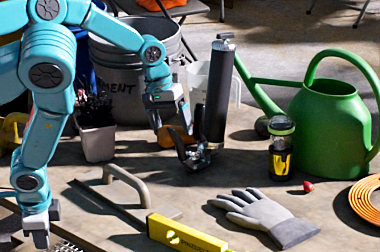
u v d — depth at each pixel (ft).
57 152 7.390
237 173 6.942
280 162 6.713
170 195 6.675
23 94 7.956
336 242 6.018
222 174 6.937
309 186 6.584
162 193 6.707
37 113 5.025
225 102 6.926
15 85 4.823
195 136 6.927
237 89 7.600
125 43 6.913
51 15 6.575
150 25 8.136
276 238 5.999
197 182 6.838
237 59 7.192
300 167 6.907
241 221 6.197
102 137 7.093
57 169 7.120
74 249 9.021
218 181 6.839
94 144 7.104
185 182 6.845
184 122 7.213
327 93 7.003
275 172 6.765
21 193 5.506
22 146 5.243
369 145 6.738
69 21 6.685
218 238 6.119
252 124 7.724
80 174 7.029
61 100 4.938
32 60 4.670
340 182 6.751
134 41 6.931
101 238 6.179
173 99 7.114
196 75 7.513
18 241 8.854
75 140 7.579
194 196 6.648
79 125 7.083
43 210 5.657
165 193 6.705
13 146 7.377
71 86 5.012
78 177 6.891
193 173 6.970
